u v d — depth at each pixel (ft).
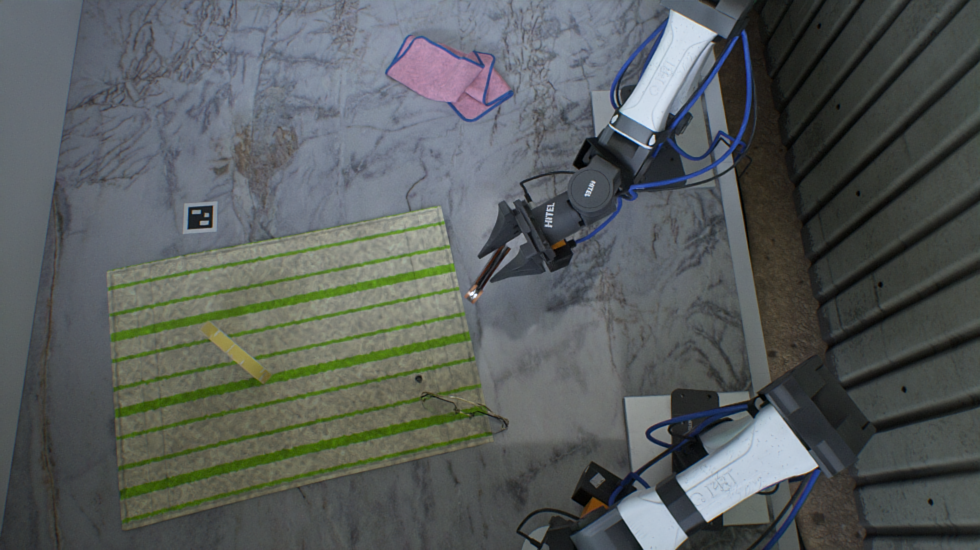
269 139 4.210
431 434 3.680
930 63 4.833
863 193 5.703
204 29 4.442
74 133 4.202
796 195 6.829
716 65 3.232
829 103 6.155
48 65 4.080
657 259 4.015
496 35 4.463
